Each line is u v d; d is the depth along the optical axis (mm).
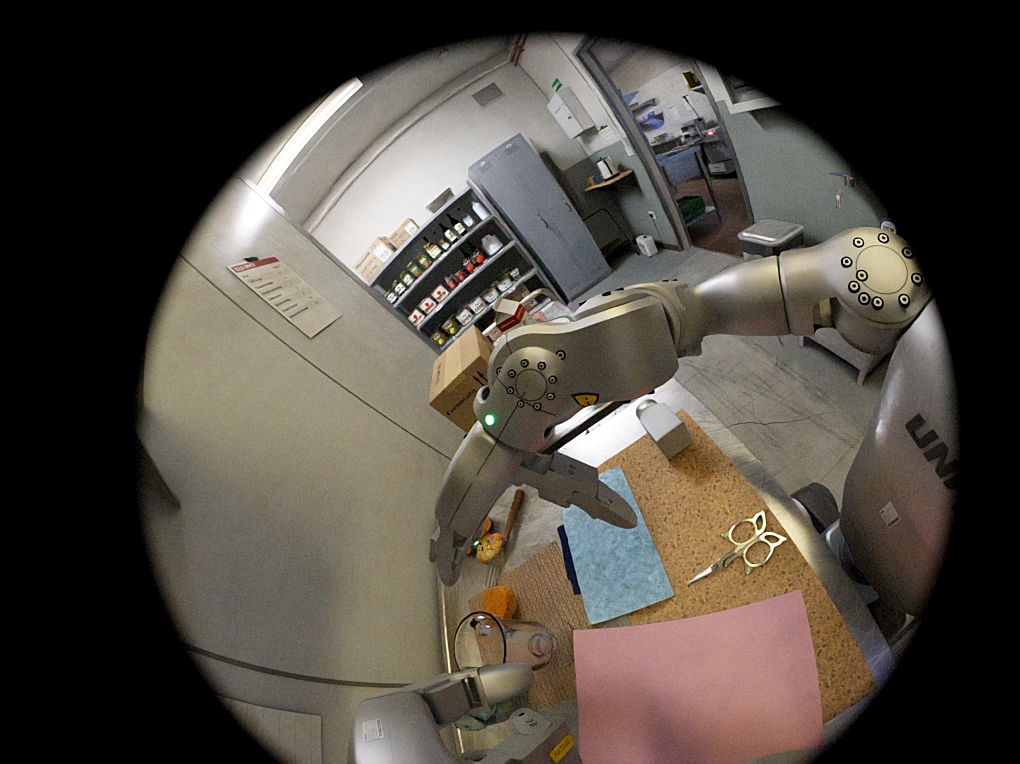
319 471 368
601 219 2584
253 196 380
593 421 581
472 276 2410
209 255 239
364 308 748
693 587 266
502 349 134
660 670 232
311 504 326
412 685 110
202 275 225
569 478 172
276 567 230
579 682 270
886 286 68
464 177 1976
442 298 2513
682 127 2567
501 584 423
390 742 50
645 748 184
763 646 186
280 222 487
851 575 208
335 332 566
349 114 843
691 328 206
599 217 2564
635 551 321
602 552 345
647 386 120
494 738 270
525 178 1841
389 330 826
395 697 82
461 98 1333
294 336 432
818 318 128
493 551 447
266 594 200
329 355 513
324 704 173
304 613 229
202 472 186
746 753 127
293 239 528
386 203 1929
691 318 203
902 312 65
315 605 248
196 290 213
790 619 183
